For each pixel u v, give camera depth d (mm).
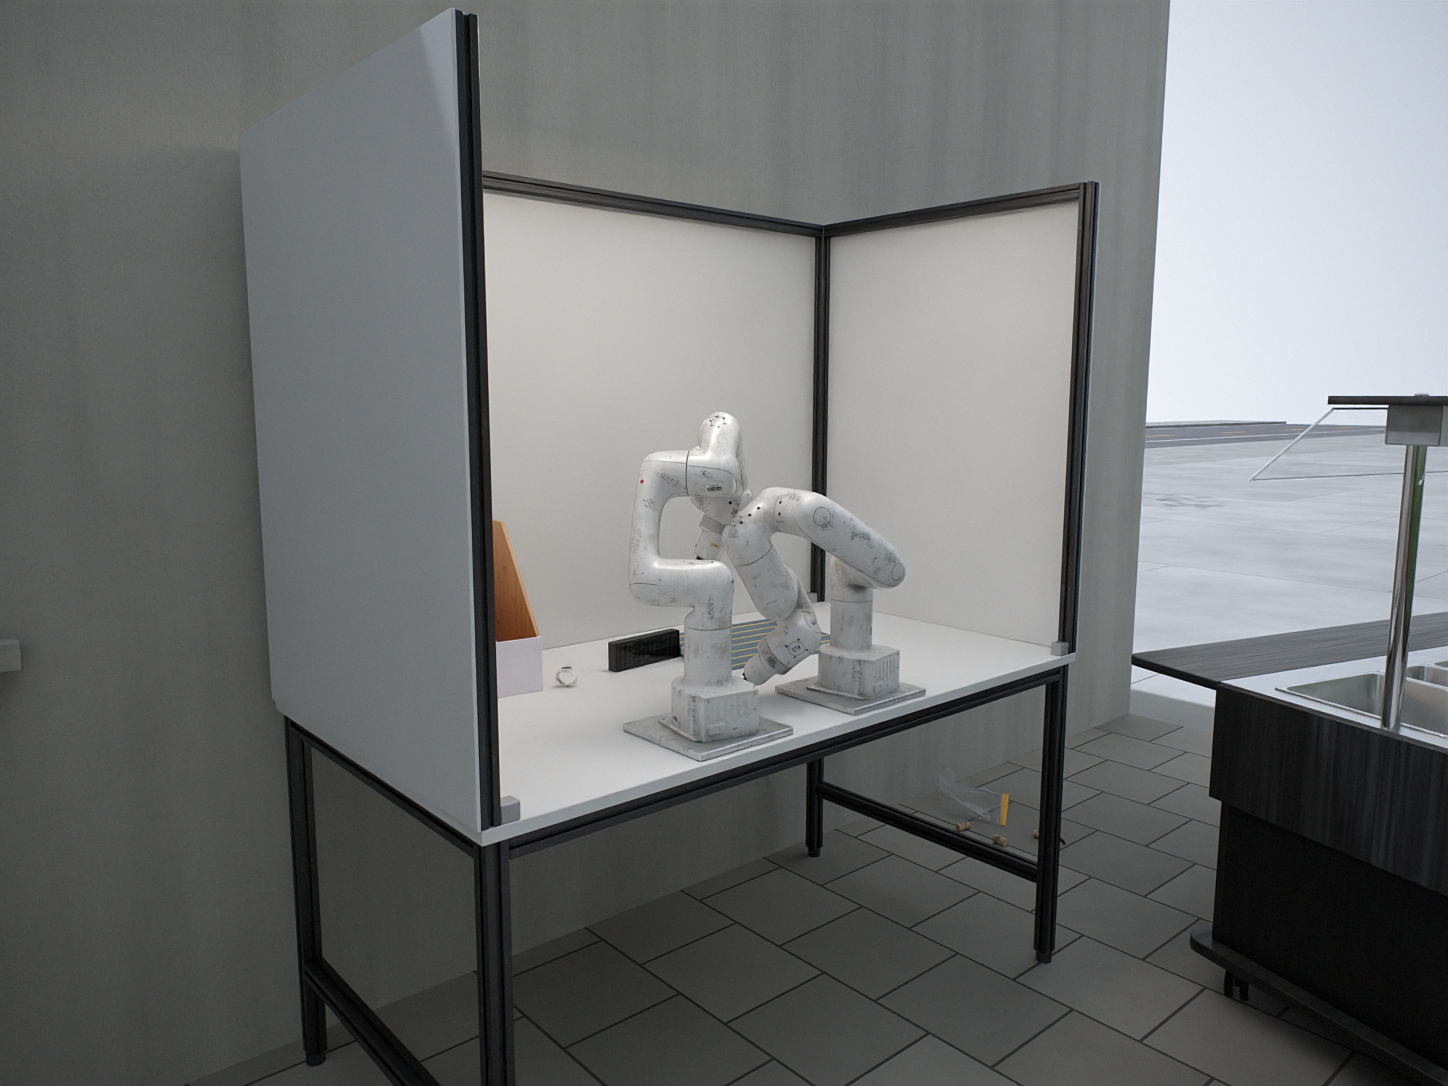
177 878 1926
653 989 2294
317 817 2089
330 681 1702
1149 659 2386
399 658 1486
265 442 1838
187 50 1795
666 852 2714
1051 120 3505
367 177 1422
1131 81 3811
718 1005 2235
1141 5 3801
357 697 1619
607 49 2343
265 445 1840
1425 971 1847
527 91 2224
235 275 1883
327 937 2130
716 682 1707
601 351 2347
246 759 1986
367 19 1989
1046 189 2240
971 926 2572
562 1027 2155
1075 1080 1993
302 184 1601
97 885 1840
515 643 1960
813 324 2786
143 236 1781
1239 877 2194
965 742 3558
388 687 1525
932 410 2555
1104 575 4062
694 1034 2133
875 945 2482
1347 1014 1988
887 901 2699
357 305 1486
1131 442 4091
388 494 1464
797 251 2719
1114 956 2436
